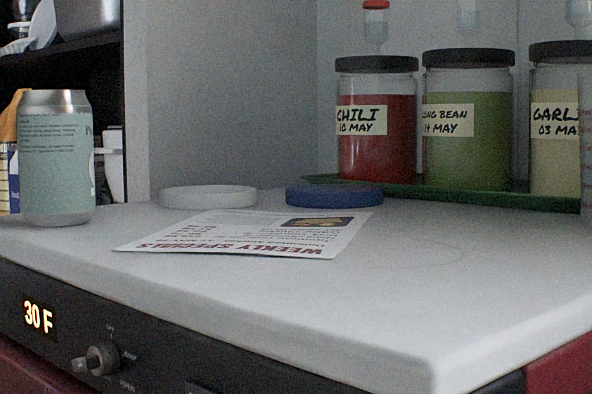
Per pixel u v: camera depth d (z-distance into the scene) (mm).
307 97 1163
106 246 515
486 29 934
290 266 442
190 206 719
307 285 391
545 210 681
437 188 751
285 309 342
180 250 485
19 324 565
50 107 590
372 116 850
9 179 1456
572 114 659
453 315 326
